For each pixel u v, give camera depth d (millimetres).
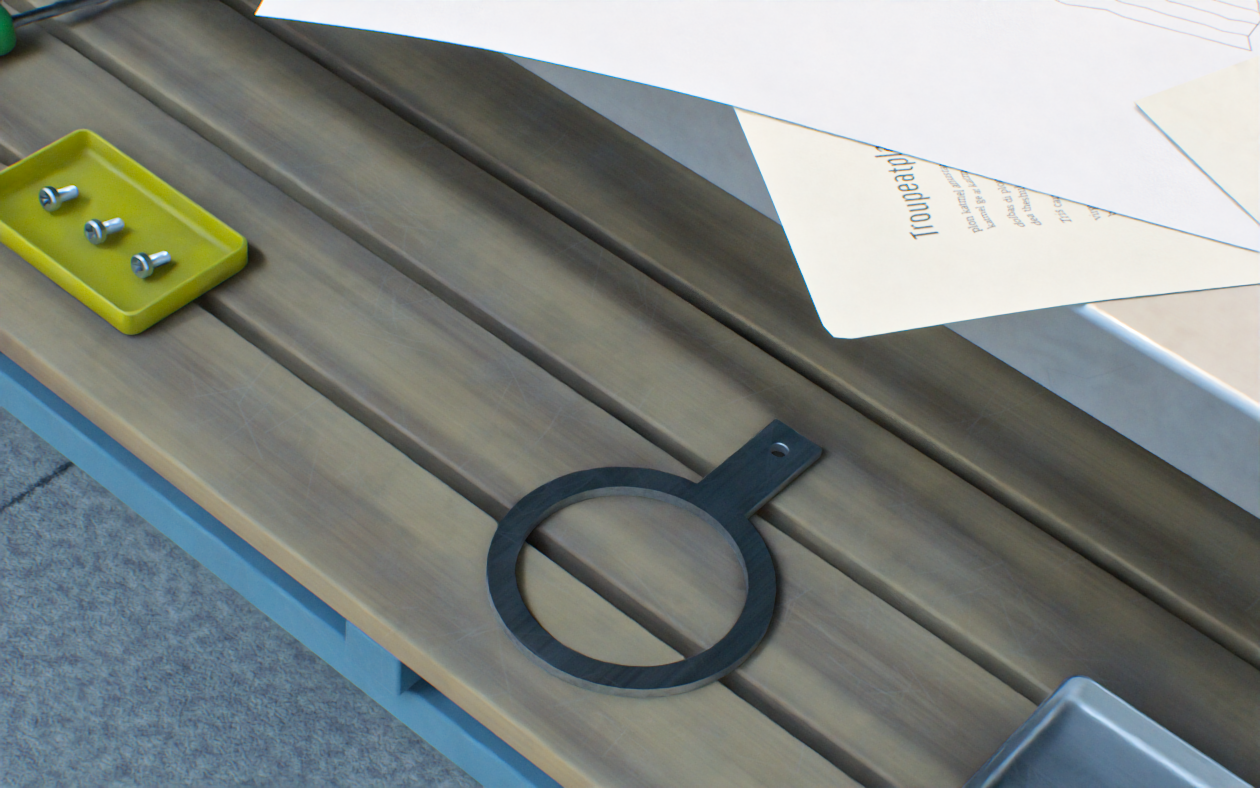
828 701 876
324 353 979
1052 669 898
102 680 1412
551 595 898
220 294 997
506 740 864
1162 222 556
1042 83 589
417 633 878
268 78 1106
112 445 983
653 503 938
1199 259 549
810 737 872
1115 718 877
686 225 1062
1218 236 554
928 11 605
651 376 990
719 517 930
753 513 939
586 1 596
